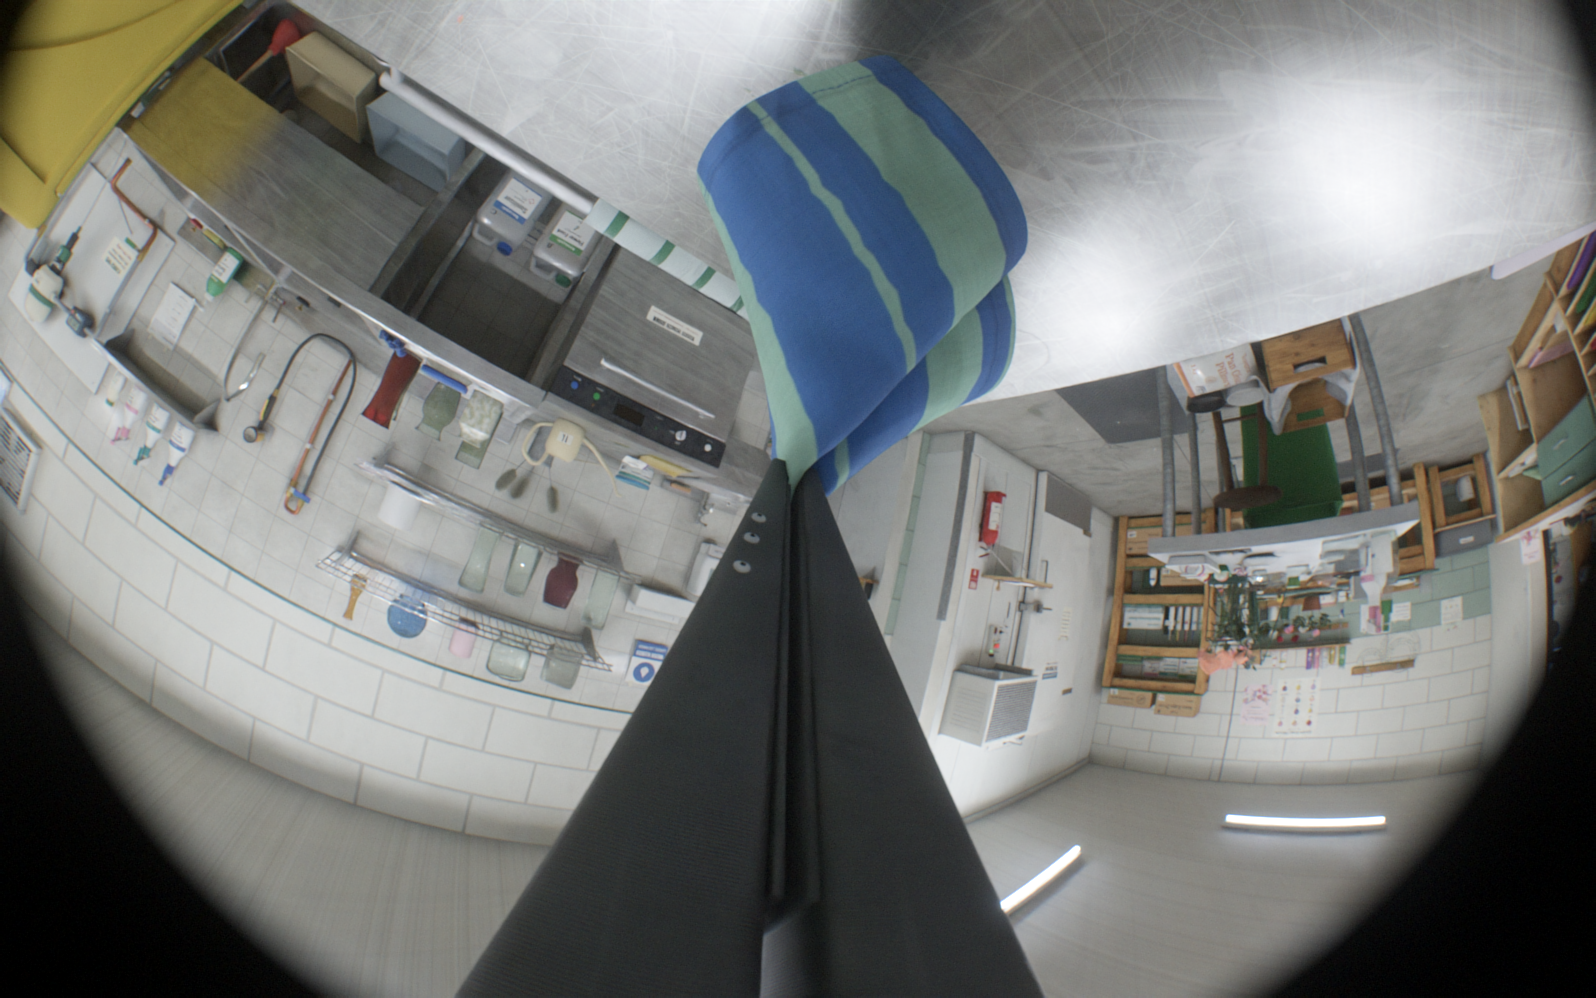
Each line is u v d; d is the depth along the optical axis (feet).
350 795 2.456
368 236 3.273
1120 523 13.406
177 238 2.923
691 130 0.859
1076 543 11.059
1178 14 0.432
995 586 8.900
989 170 0.419
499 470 5.211
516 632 4.670
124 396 2.140
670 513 6.450
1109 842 5.016
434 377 3.664
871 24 0.600
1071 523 11.064
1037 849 5.230
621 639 5.436
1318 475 3.941
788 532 0.266
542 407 4.444
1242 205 0.619
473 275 5.606
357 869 1.548
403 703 3.471
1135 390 6.534
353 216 3.203
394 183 4.253
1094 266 0.873
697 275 1.384
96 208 1.949
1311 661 6.530
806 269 0.377
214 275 3.105
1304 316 0.751
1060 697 9.131
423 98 0.987
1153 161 0.631
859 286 0.364
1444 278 0.466
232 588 2.612
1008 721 6.719
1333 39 0.336
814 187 0.401
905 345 0.358
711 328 5.414
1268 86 0.443
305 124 4.305
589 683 4.958
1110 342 1.070
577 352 4.403
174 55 1.807
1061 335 1.105
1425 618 4.309
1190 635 10.248
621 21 0.674
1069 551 10.706
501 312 5.744
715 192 0.451
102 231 2.035
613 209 1.242
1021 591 9.400
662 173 0.983
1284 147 0.499
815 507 0.306
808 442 0.343
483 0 0.659
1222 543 2.824
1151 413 7.021
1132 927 2.319
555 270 4.866
